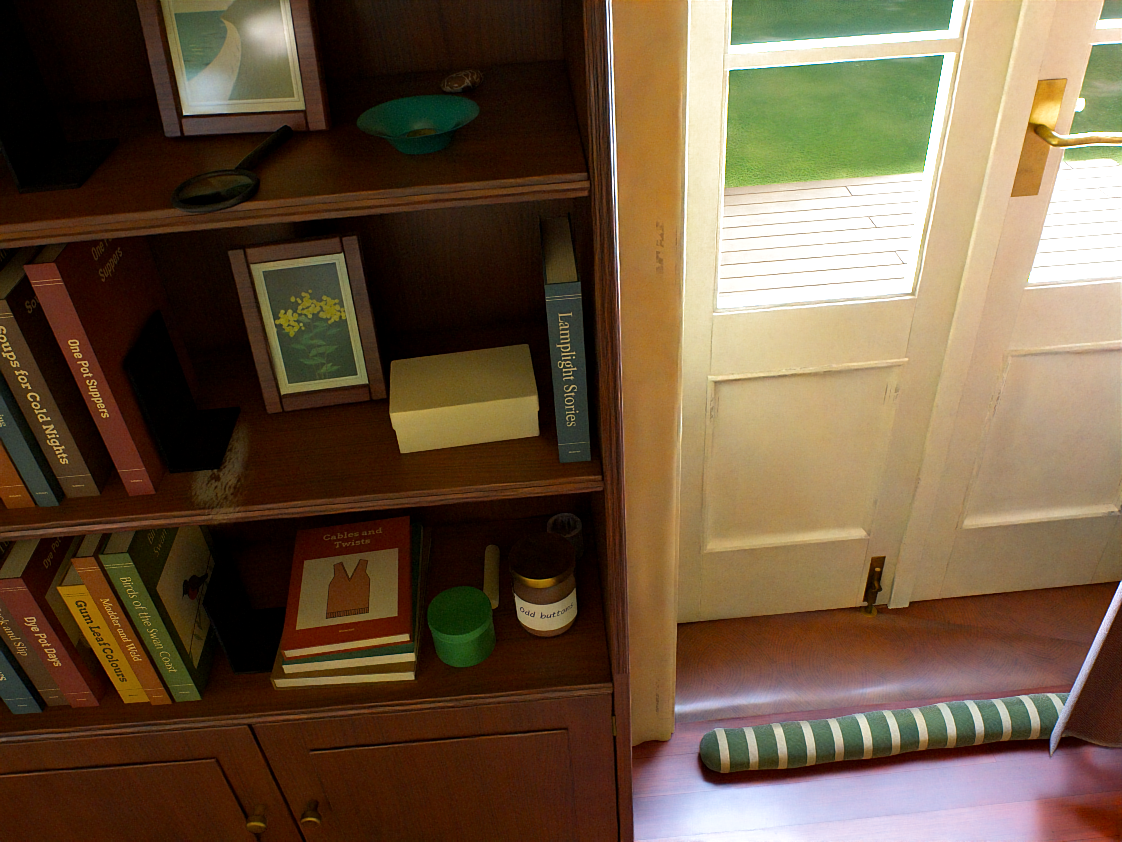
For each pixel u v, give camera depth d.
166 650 1.021
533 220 1.019
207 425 0.962
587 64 0.635
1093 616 1.814
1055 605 1.843
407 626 1.076
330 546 1.189
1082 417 1.603
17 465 0.849
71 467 0.867
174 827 1.191
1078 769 1.570
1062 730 1.442
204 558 1.126
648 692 1.584
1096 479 1.698
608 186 0.690
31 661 1.032
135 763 1.108
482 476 0.878
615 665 1.038
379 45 0.896
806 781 1.589
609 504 0.886
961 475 1.662
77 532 0.872
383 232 1.017
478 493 0.870
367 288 0.931
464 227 1.019
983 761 1.595
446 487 0.868
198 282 1.039
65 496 0.892
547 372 1.009
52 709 1.079
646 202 1.032
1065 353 1.521
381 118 0.754
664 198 1.027
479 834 1.244
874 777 1.586
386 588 1.125
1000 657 1.753
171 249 1.013
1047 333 1.482
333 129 0.795
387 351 1.063
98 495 0.890
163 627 0.998
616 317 0.759
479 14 0.884
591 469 0.876
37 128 0.753
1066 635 1.783
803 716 1.692
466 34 0.895
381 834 1.230
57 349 0.832
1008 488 1.698
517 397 0.888
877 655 1.777
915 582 1.833
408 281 1.055
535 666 1.089
